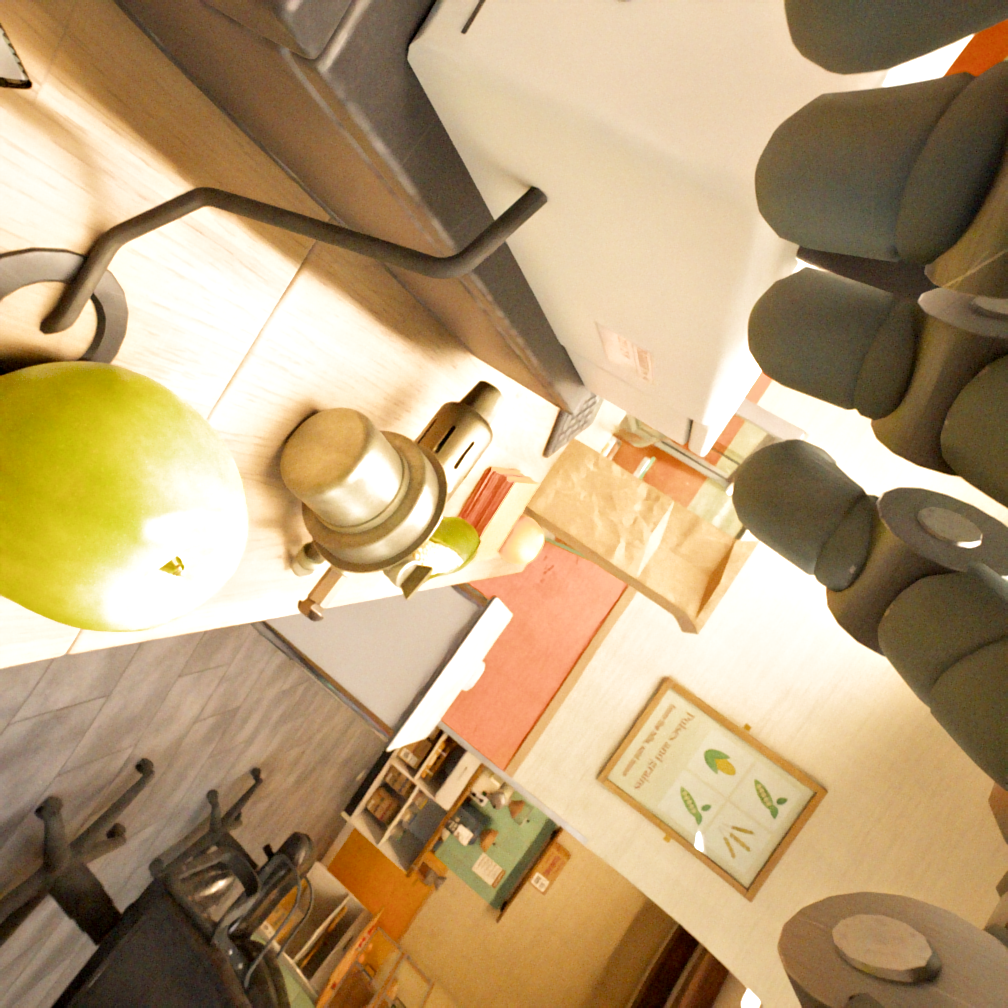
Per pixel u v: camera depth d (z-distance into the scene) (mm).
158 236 246
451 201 205
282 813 4497
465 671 1812
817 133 66
